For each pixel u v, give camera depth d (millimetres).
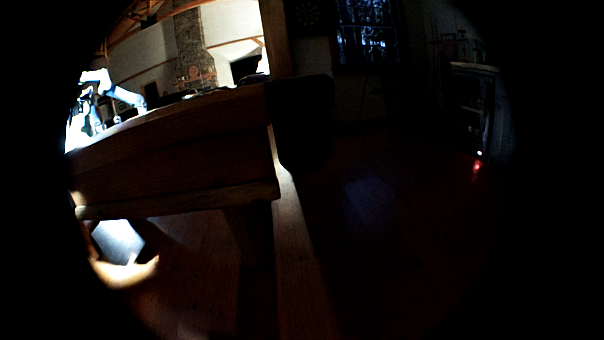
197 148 397
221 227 1183
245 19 6546
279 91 372
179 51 6363
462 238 743
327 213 1182
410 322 482
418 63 2363
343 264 824
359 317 570
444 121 2328
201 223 1236
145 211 410
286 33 1976
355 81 2414
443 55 1958
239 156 416
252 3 6285
